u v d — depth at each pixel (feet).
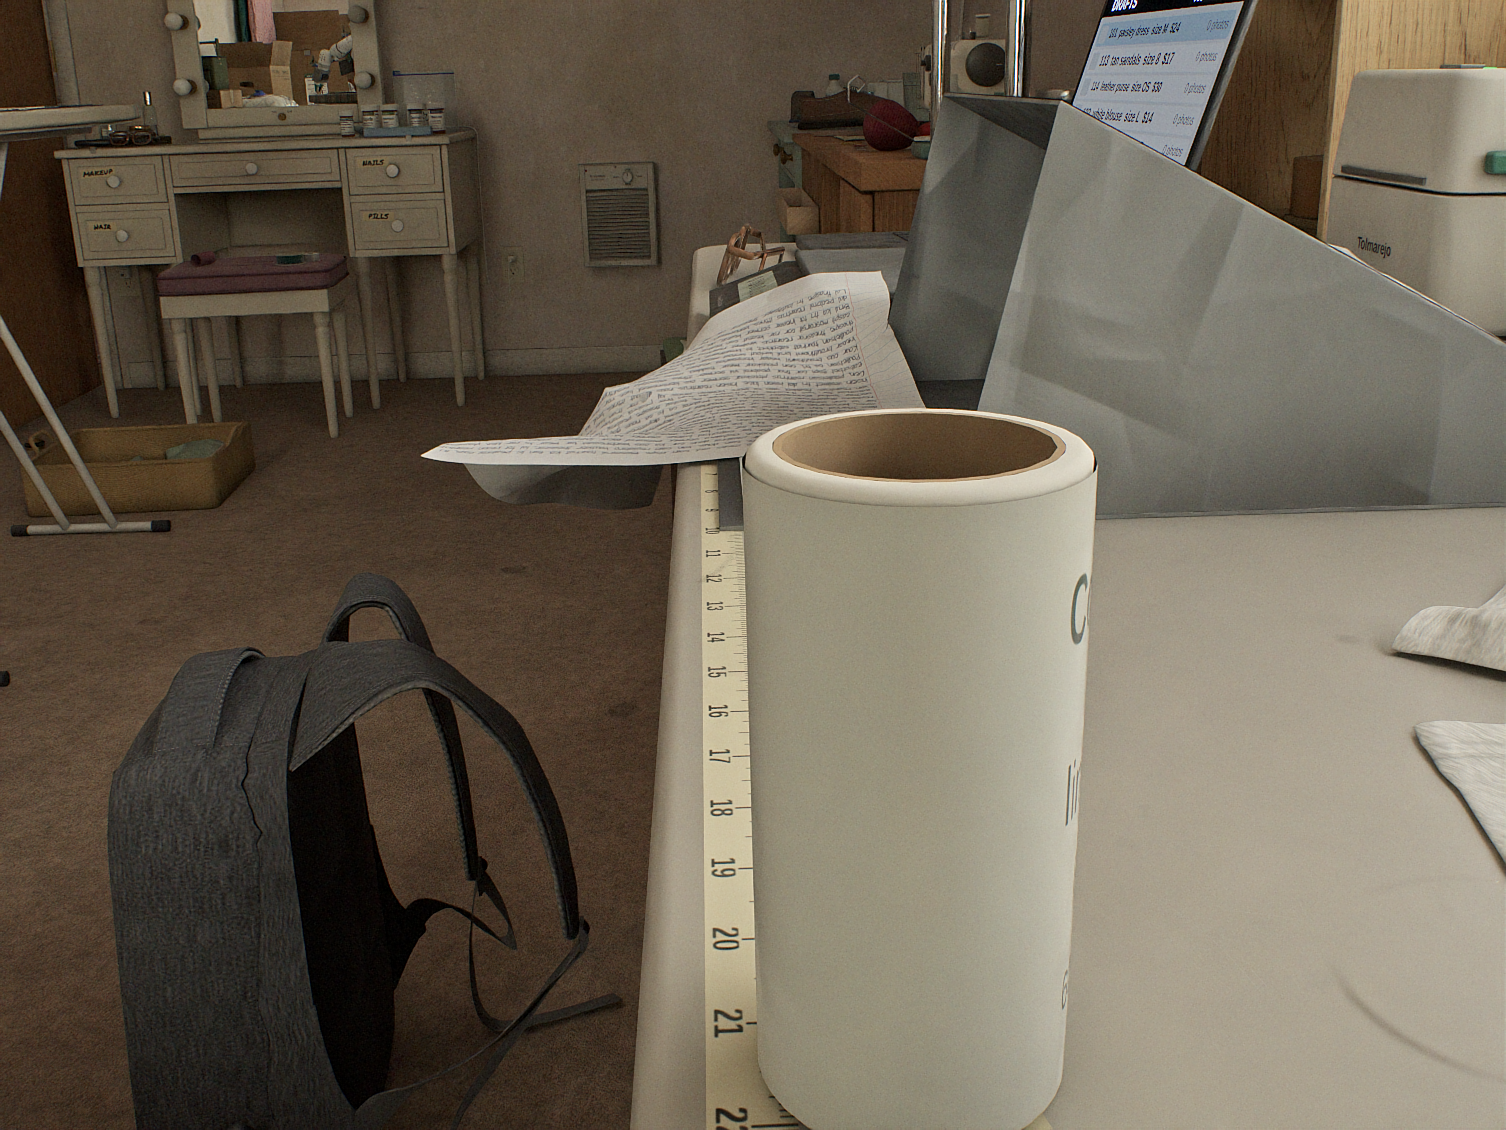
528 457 2.005
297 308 12.302
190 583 9.078
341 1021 3.864
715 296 3.046
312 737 3.591
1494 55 3.425
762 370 2.405
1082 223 1.564
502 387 14.644
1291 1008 0.797
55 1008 4.864
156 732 3.638
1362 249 2.901
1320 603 1.395
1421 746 1.098
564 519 10.187
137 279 14.812
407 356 15.111
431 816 6.106
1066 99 6.304
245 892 3.569
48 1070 4.550
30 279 13.581
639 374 15.091
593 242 14.656
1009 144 2.297
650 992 0.838
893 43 14.274
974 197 2.322
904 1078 0.674
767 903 0.697
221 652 3.931
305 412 13.783
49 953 5.181
